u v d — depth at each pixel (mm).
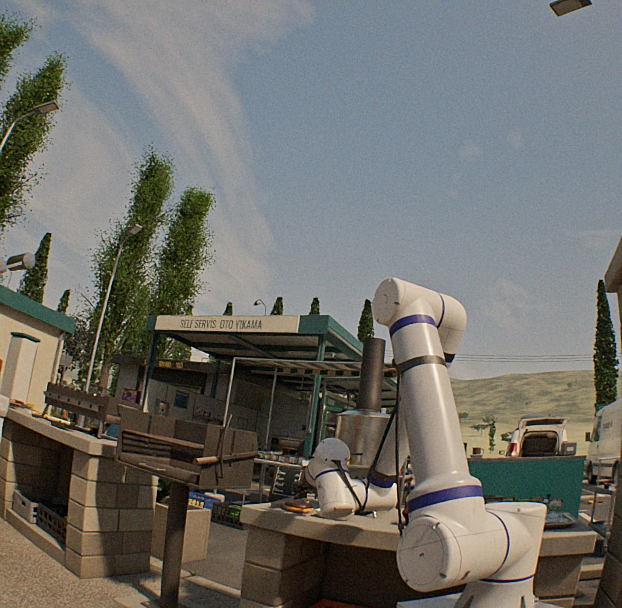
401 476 4681
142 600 1623
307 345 11095
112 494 1968
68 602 1315
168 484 2767
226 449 1776
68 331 9479
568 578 937
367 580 1591
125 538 1987
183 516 1775
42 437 2474
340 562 1672
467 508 708
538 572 997
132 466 1753
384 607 1506
